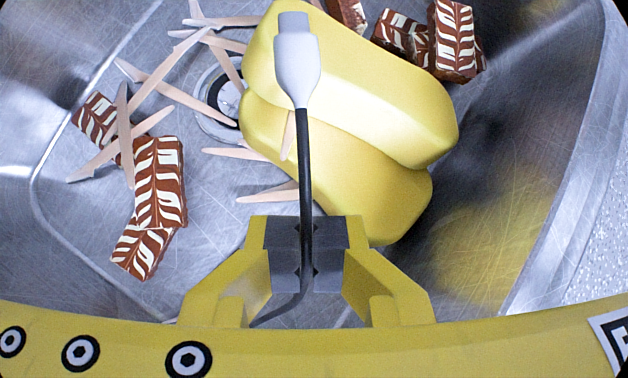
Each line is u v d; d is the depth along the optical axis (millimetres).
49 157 301
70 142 305
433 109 268
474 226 235
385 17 326
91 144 308
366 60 254
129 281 305
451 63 284
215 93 324
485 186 251
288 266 94
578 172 174
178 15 325
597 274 176
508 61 324
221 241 318
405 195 287
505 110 287
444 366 52
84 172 294
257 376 51
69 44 251
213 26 322
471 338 56
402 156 271
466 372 50
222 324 68
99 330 56
